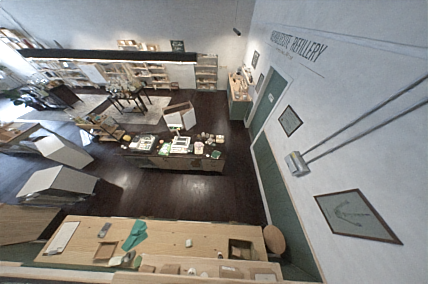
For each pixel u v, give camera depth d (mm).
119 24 3915
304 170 1258
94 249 1231
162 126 3856
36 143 2393
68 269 1075
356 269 836
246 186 2543
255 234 1330
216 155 2033
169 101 4949
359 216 826
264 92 2708
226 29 3894
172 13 3639
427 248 568
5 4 3645
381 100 745
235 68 4916
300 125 1419
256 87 2996
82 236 1301
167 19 3758
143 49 4322
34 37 4331
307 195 1286
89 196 2368
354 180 869
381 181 731
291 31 1681
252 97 3303
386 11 739
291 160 1428
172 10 3584
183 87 5767
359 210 828
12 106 4556
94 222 1389
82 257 1190
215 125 3922
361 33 863
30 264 1102
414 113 620
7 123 2638
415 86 621
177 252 1223
